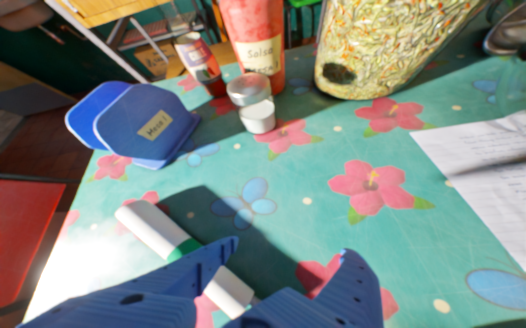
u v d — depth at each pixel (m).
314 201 0.158
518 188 0.132
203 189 0.189
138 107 0.163
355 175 0.163
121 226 0.186
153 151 0.196
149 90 0.166
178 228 0.156
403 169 0.156
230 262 0.147
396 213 0.140
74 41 1.433
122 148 0.163
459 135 0.161
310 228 0.147
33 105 1.766
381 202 0.146
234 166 0.196
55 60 1.579
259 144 0.204
